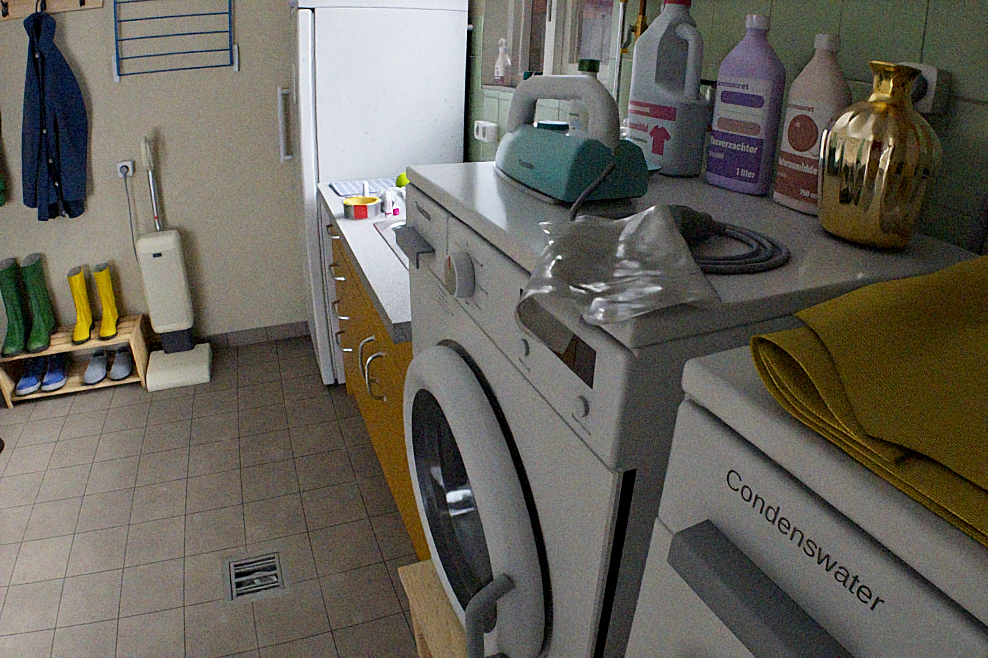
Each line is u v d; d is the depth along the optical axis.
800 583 0.263
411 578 1.151
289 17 2.234
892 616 0.214
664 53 0.846
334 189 1.900
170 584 1.368
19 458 1.688
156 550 1.468
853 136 0.551
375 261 1.267
